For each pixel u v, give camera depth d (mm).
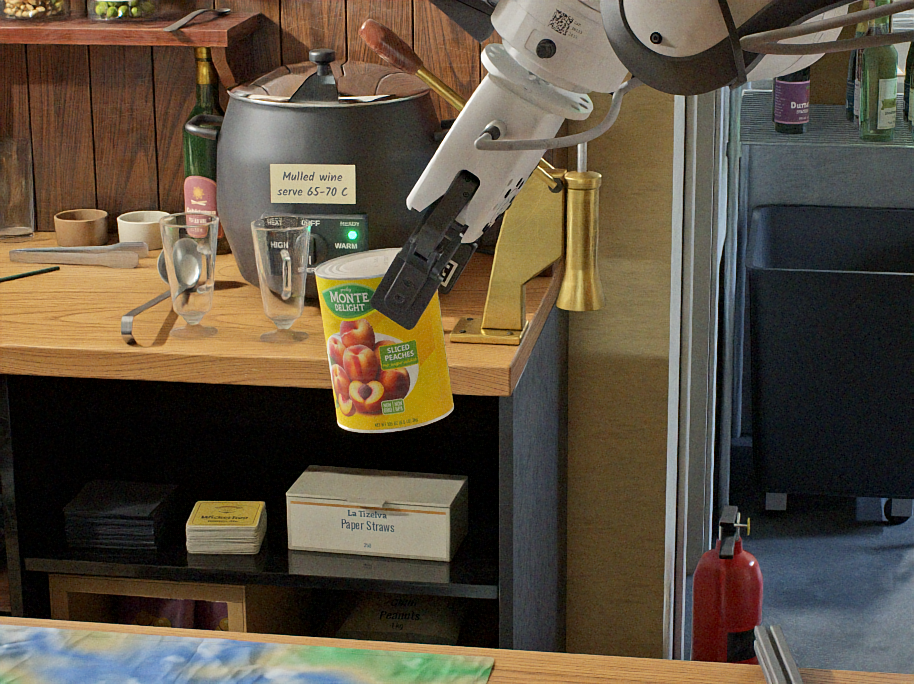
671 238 3127
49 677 1600
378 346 1339
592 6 1233
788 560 4608
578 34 1240
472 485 3056
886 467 4716
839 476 4741
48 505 2896
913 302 4584
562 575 3244
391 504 2778
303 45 3121
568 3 1235
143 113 3190
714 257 4343
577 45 1243
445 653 1639
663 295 3153
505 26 1260
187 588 2818
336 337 1351
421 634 2890
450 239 1306
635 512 3256
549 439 3008
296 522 2814
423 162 2823
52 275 3018
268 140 2777
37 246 3182
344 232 2763
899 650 4163
